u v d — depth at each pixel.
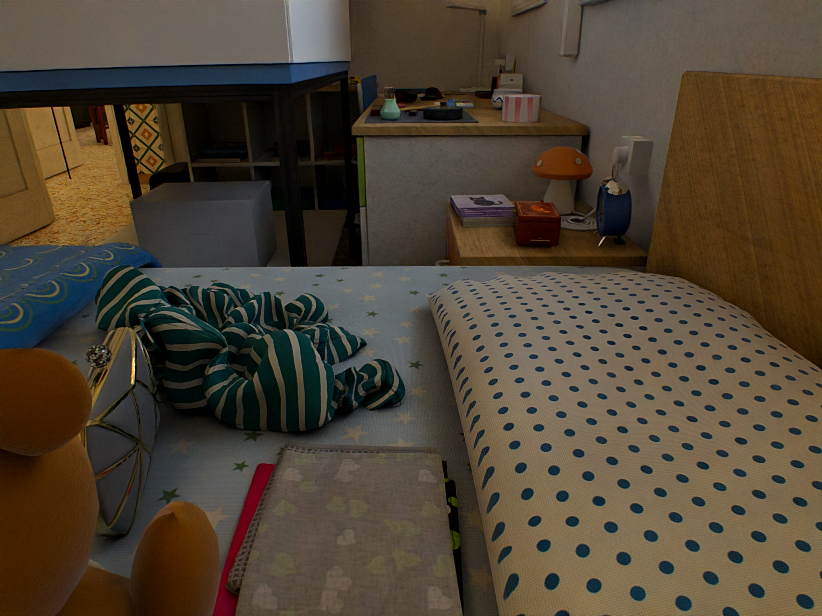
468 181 1.371
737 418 0.373
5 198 2.717
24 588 0.161
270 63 0.922
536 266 0.882
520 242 1.008
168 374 0.500
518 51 2.191
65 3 0.866
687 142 0.787
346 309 0.724
